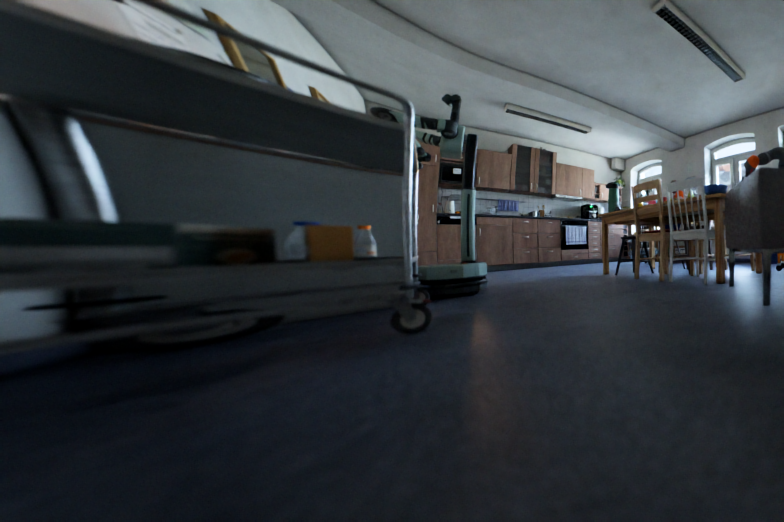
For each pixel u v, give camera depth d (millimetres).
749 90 3602
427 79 2400
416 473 278
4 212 831
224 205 949
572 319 1114
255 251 670
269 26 1672
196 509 303
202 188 937
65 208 811
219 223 944
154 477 360
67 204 811
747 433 402
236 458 356
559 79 2949
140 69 623
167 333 831
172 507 314
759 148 4381
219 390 542
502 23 1874
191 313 841
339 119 699
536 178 4500
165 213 914
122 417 510
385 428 353
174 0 1274
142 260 595
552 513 235
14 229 569
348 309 1081
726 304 1382
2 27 584
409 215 758
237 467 341
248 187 968
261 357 681
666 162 5631
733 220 1730
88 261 583
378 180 1150
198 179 936
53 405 601
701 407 484
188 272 568
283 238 994
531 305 1376
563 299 1565
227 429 417
